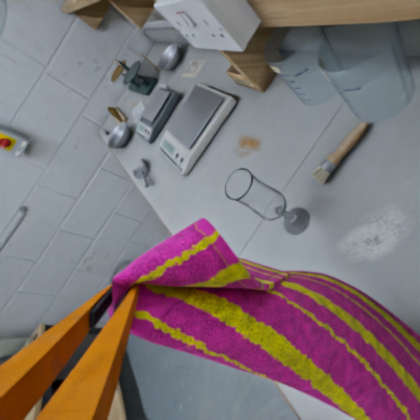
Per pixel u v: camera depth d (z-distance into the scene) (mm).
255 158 706
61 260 1848
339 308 251
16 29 1331
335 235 498
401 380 272
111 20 1488
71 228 1800
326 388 220
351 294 298
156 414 1734
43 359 85
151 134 1101
